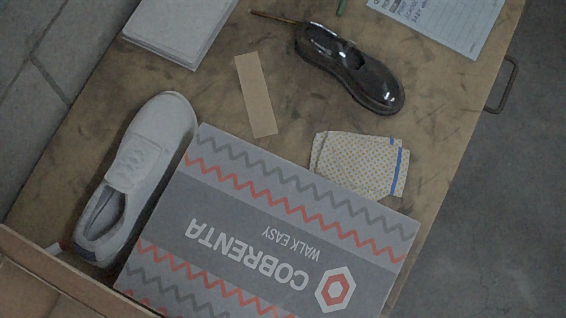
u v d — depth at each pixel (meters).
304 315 0.888
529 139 2.003
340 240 0.917
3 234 0.663
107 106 1.123
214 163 0.952
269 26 1.162
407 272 1.035
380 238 0.917
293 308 0.891
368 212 0.928
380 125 1.106
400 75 1.132
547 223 1.925
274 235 0.920
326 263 0.908
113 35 1.165
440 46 1.148
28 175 1.096
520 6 1.172
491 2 1.167
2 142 0.974
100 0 1.063
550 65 2.076
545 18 2.128
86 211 0.977
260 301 0.894
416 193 1.072
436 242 1.915
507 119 2.023
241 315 0.889
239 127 1.108
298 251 0.914
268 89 1.127
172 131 1.028
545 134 2.007
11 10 0.848
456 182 1.967
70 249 1.052
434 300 1.866
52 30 0.970
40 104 1.035
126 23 1.149
